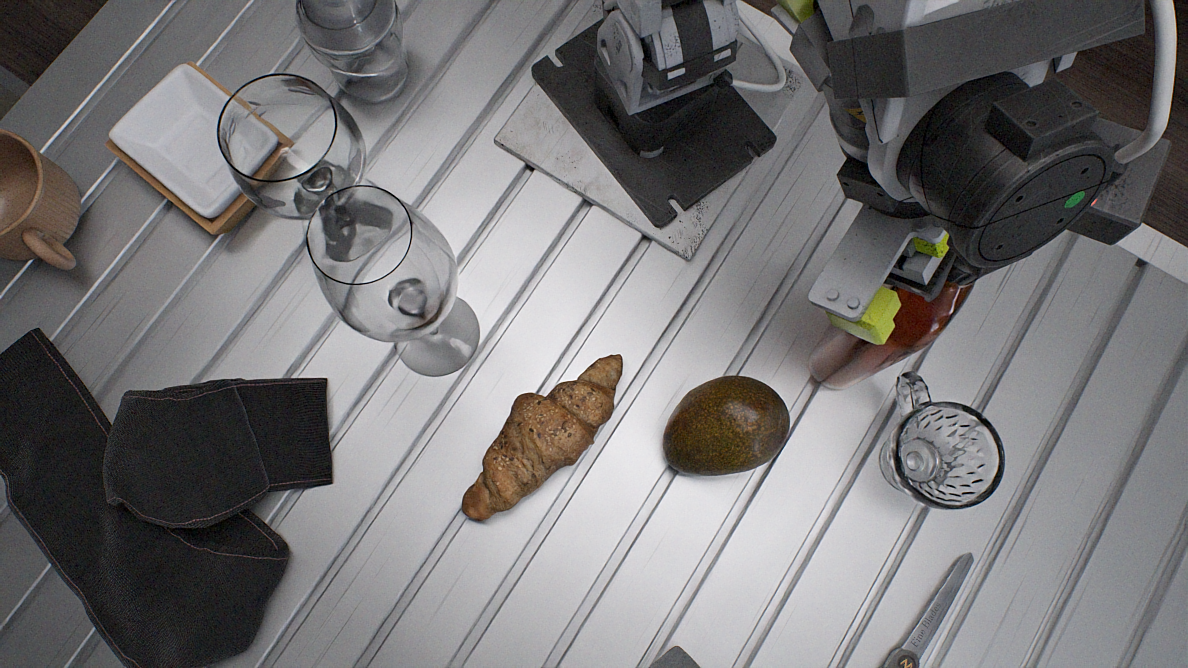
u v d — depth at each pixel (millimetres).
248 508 620
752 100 689
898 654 582
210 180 655
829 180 681
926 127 291
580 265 664
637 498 621
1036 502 619
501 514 618
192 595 585
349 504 620
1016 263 664
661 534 615
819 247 667
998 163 271
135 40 713
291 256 669
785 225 672
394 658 595
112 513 605
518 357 647
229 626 572
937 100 289
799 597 604
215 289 660
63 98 700
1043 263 664
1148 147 296
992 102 280
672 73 537
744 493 633
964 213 279
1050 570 608
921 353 659
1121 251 666
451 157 692
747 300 657
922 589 605
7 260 667
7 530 617
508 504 595
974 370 643
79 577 599
